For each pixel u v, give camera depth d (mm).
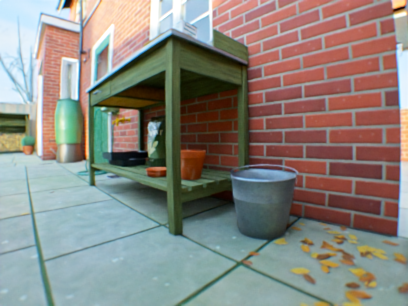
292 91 1028
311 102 961
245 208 802
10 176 2105
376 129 771
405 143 2972
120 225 932
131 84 1120
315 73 941
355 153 829
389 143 740
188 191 898
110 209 1152
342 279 518
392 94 728
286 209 786
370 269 548
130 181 1975
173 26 1814
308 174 977
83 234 819
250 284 529
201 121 1508
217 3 1376
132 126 2310
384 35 735
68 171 2539
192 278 560
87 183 1841
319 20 912
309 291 486
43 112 3872
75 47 4272
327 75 902
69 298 460
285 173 934
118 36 2657
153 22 2070
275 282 531
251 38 1191
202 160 1060
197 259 661
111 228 894
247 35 1210
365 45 785
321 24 907
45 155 3901
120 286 517
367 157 796
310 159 970
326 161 916
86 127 3787
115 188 1674
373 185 780
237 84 1153
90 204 1230
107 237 805
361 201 810
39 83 5346
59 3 6125
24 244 704
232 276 568
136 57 1028
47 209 1103
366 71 789
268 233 778
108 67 2909
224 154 1360
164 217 1049
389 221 737
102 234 830
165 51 881
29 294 460
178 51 848
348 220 845
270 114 1122
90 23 3750
